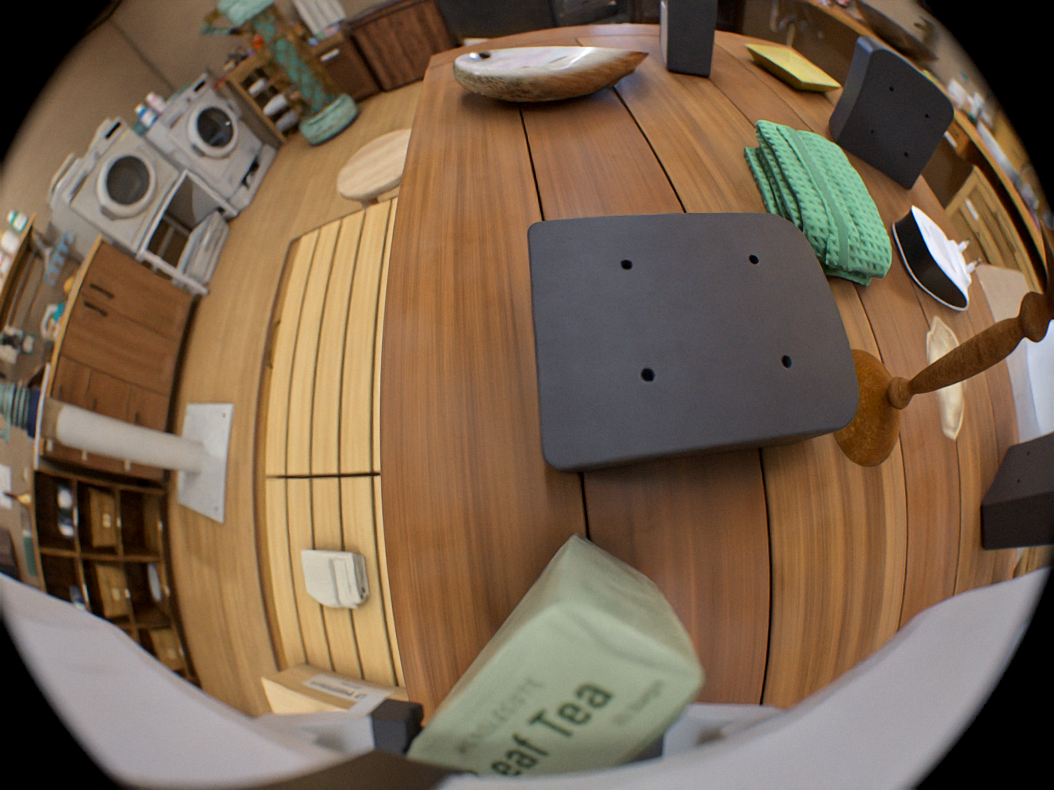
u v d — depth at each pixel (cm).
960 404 8.8
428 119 22.8
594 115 19.3
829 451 11.3
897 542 8.9
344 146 151.4
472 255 17.5
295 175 156.1
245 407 113.4
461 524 14.0
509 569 13.1
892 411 9.6
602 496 13.2
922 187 12.2
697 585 11.4
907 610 7.3
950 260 8.7
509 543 13.4
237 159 147.2
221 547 100.1
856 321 12.3
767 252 10.2
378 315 55.1
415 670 12.4
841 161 11.3
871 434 10.1
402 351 16.8
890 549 9.0
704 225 11.0
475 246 17.6
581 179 17.6
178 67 81.1
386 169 67.7
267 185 163.9
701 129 17.3
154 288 109.7
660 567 12.0
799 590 10.1
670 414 9.7
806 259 9.8
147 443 81.6
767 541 11.2
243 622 89.7
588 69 16.3
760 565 11.0
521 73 16.9
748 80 18.5
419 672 12.4
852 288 12.7
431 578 13.6
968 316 9.4
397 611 13.4
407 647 12.8
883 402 9.6
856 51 6.9
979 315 8.8
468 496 14.2
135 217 87.4
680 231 11.1
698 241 10.9
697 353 9.9
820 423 8.4
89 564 62.1
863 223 10.2
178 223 149.3
